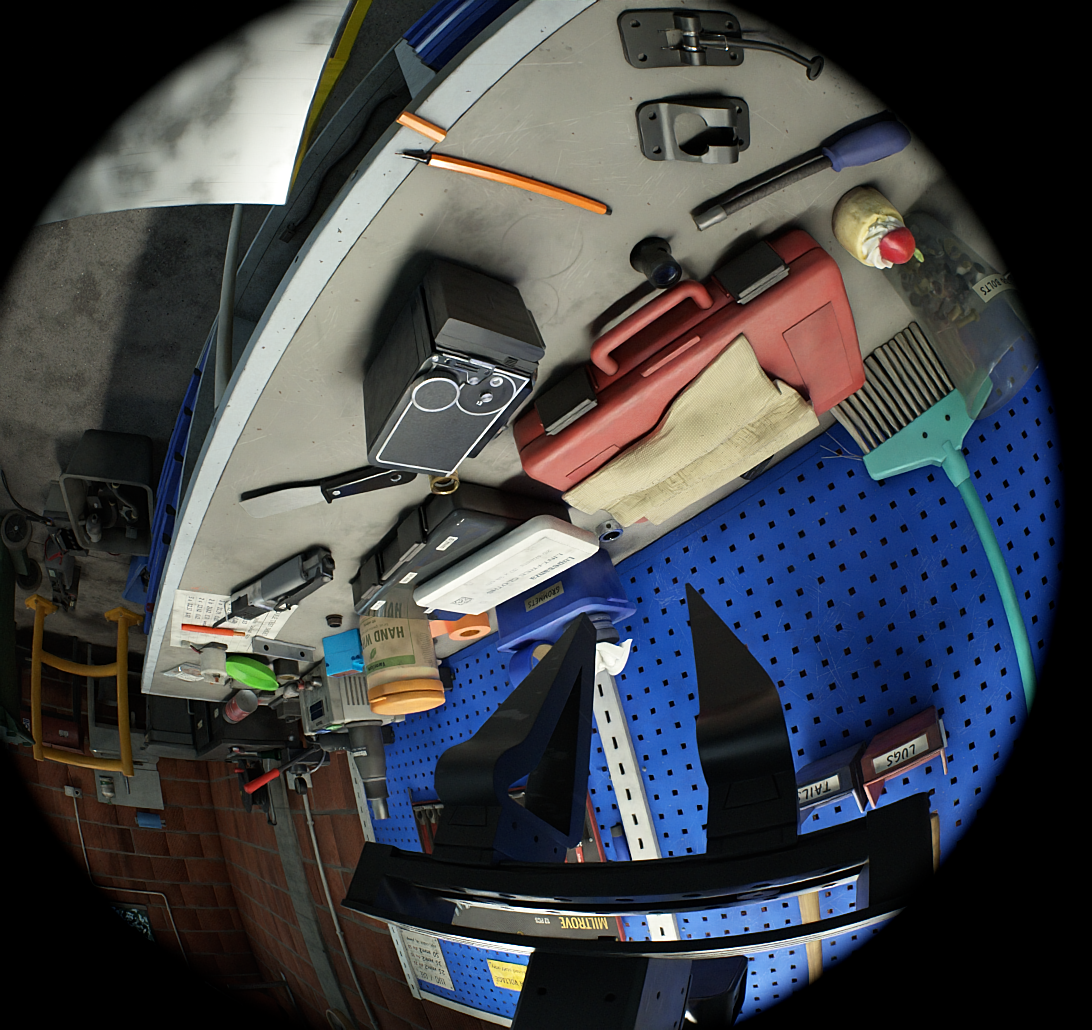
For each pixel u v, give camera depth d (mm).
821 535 641
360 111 740
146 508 1629
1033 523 370
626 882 82
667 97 230
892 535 554
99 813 2438
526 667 760
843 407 543
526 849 114
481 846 105
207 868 2878
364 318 356
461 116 232
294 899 1814
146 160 195
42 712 2156
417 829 1154
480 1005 850
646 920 664
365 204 273
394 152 245
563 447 460
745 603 714
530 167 274
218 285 1093
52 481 1415
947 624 463
